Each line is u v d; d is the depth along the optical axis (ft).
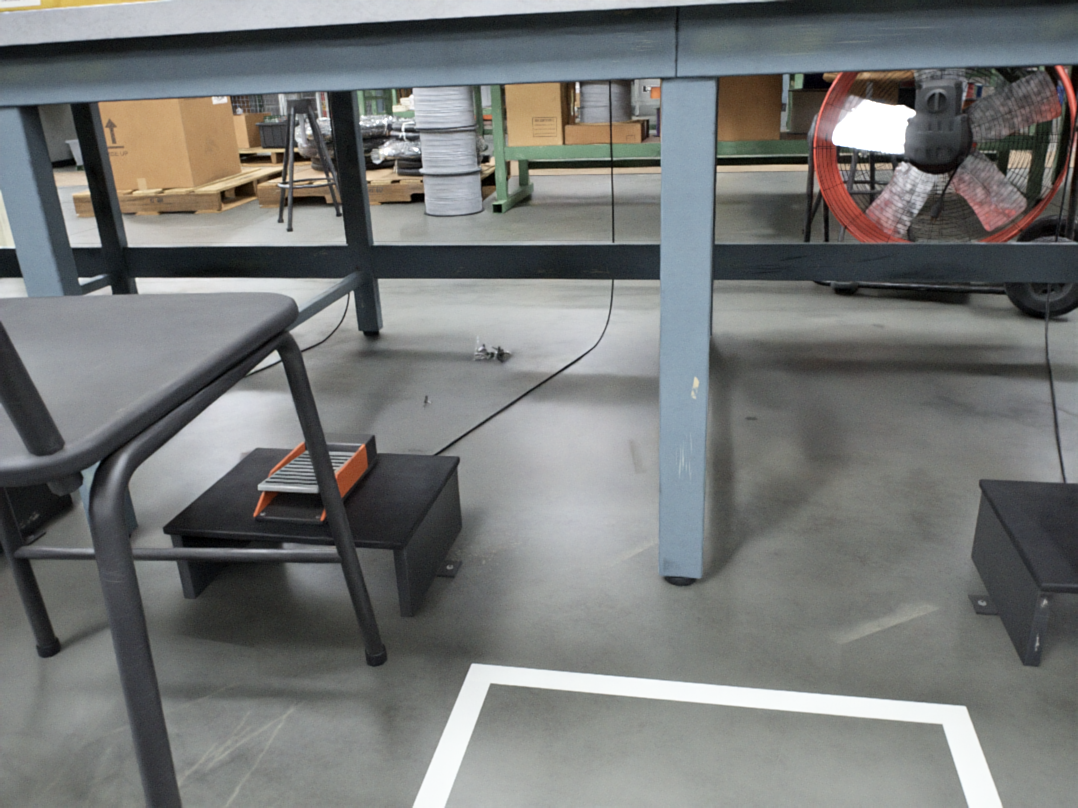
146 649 1.885
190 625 3.765
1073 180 7.199
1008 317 7.468
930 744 2.946
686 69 3.089
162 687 3.387
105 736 3.143
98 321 2.625
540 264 7.231
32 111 3.724
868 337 7.108
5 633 3.758
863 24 2.932
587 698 3.236
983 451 5.043
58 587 4.088
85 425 1.835
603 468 5.044
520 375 6.593
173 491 4.991
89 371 2.176
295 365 2.853
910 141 7.621
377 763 2.973
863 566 3.980
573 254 7.148
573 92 14.457
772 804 2.740
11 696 3.367
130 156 15.140
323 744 3.067
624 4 2.933
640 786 2.833
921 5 2.879
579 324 7.790
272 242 12.176
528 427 5.653
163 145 15.035
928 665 3.324
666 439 3.648
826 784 2.806
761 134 12.827
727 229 11.679
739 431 5.455
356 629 3.693
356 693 3.313
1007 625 3.479
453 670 3.417
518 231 12.161
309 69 3.338
